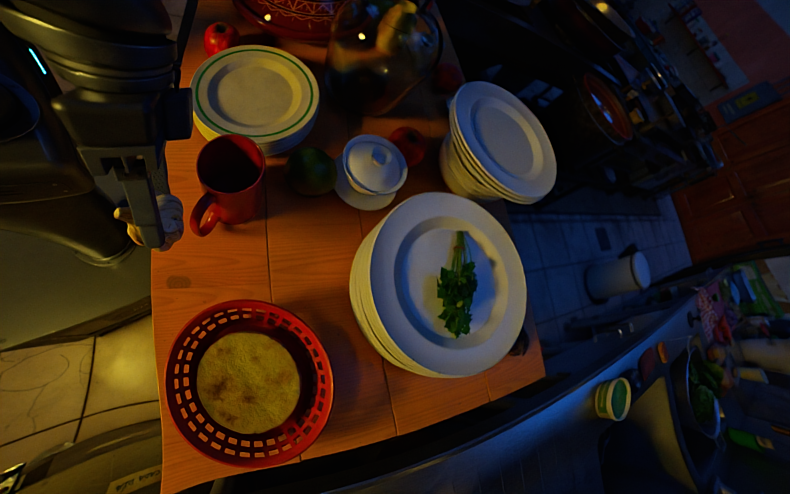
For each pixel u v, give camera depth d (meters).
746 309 1.670
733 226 3.206
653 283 2.638
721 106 3.533
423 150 0.516
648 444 0.812
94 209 0.536
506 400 0.727
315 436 0.300
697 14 3.664
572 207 2.389
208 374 0.284
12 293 0.594
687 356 0.940
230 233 0.384
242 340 0.315
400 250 0.391
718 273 1.535
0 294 0.588
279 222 0.421
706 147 2.637
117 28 0.134
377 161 0.421
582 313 2.046
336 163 0.476
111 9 0.128
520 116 0.539
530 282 1.885
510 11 1.395
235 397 0.290
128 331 0.868
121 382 0.809
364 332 0.400
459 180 0.525
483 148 0.468
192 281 0.341
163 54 0.158
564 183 1.709
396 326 0.351
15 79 0.363
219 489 0.385
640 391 0.703
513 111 0.535
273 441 0.322
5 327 0.577
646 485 0.763
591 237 2.397
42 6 0.123
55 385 0.745
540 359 0.562
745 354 1.311
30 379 0.733
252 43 0.488
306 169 0.393
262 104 0.420
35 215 0.440
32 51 0.415
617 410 0.583
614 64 1.762
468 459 0.429
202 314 0.288
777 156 2.869
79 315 0.627
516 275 0.464
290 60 0.453
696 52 3.792
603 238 2.492
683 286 2.308
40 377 0.740
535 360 0.555
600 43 1.376
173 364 0.261
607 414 0.566
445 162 0.529
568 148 1.514
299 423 0.346
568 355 0.947
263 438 0.310
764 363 1.258
